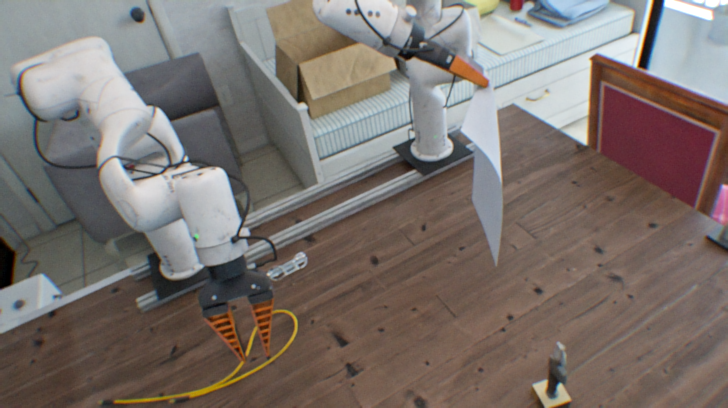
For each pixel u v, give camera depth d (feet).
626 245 3.745
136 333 3.761
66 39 7.229
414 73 4.134
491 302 3.532
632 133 4.904
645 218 3.924
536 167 4.588
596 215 4.025
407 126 7.185
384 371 3.241
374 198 4.469
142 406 3.281
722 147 4.049
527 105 8.109
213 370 3.422
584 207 4.112
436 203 4.406
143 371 3.491
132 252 7.994
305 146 6.811
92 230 6.619
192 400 3.268
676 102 4.201
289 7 6.879
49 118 2.440
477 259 3.852
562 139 4.855
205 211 2.208
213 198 2.213
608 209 4.056
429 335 3.399
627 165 5.257
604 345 3.155
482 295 3.589
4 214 8.221
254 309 2.482
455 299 3.596
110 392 3.395
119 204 2.258
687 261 3.551
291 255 4.167
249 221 4.423
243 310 3.791
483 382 3.087
